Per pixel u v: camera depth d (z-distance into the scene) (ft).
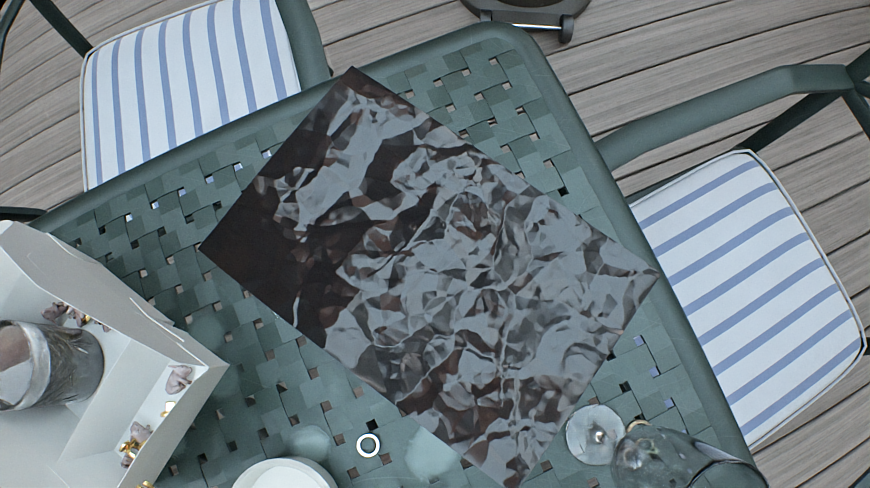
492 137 1.537
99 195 1.508
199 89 2.498
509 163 1.522
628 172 4.026
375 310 1.419
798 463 3.531
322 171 1.507
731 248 2.301
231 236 1.471
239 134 1.544
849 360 2.212
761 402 2.156
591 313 1.419
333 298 1.427
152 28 2.612
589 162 1.516
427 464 1.336
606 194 1.494
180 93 2.496
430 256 1.450
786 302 2.243
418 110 1.545
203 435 1.358
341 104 1.553
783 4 4.400
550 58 4.244
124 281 1.455
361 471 1.342
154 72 2.523
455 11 4.353
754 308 2.242
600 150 1.775
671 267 2.282
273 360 1.405
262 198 1.491
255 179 1.504
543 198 1.489
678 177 2.542
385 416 1.371
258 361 1.405
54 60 4.335
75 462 1.187
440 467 1.334
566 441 1.353
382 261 1.448
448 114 1.556
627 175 4.063
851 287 3.813
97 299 1.032
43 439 1.173
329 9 4.371
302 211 1.481
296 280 1.438
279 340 1.413
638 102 4.157
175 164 1.526
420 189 1.493
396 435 1.357
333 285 1.434
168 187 1.513
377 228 1.469
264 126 1.550
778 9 4.385
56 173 4.072
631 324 1.419
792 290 2.255
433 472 1.331
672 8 4.364
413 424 1.368
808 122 4.126
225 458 1.346
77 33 2.531
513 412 1.359
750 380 2.173
